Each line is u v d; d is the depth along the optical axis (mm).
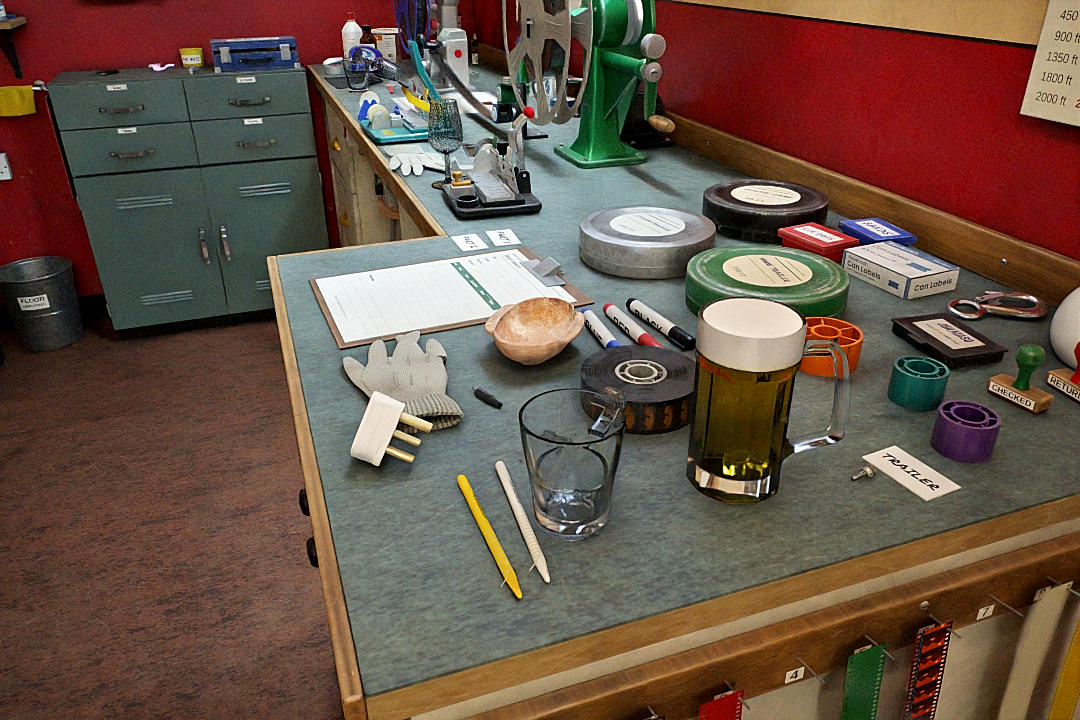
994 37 1033
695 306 979
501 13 2859
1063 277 978
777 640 588
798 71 1403
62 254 3052
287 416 2515
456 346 918
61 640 1713
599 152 1656
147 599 1818
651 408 737
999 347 867
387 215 2289
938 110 1135
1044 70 954
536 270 1106
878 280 1057
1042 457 711
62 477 2238
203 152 2790
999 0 1018
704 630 578
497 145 1487
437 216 1352
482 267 1127
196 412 2542
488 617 550
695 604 563
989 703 774
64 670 1642
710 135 1669
